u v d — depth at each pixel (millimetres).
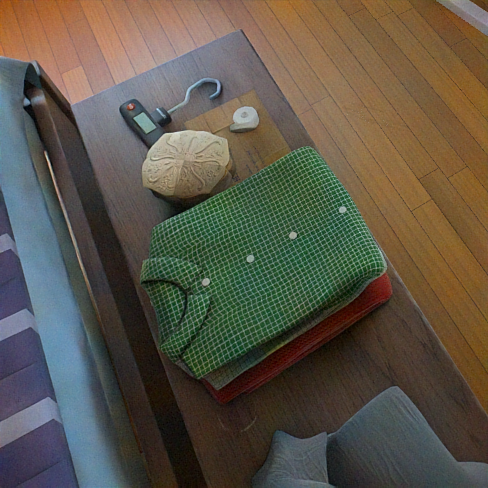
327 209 843
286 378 820
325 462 721
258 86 1108
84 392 750
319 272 788
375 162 1521
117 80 1703
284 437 750
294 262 804
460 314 1298
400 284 888
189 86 1114
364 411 746
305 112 1617
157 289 799
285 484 670
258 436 781
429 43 1740
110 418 790
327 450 740
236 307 770
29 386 697
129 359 870
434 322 1291
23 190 907
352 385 812
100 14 1855
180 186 930
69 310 832
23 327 736
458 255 1374
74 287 922
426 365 823
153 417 826
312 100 1639
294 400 804
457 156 1522
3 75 1048
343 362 829
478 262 1363
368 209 1447
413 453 702
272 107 1080
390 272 899
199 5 1862
